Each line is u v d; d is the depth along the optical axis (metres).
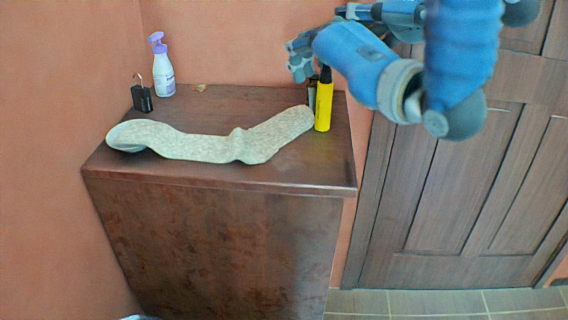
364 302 1.320
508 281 1.296
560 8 0.696
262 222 0.636
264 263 0.704
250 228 0.648
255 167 0.613
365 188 1.059
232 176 0.592
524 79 0.817
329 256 0.673
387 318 1.256
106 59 0.700
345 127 0.726
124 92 0.795
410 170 1.020
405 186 1.056
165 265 0.749
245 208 0.620
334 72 0.874
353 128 0.960
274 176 0.593
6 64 0.424
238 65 0.888
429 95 0.390
